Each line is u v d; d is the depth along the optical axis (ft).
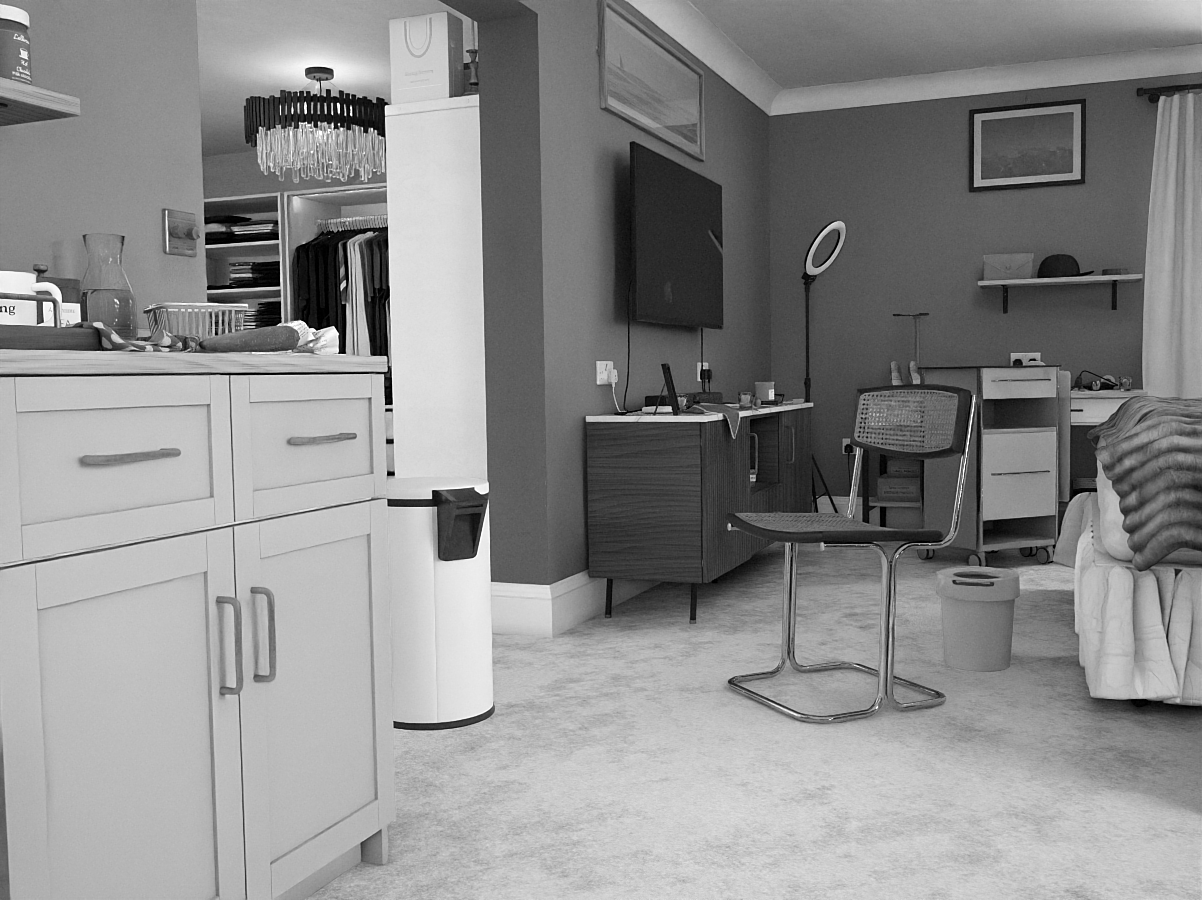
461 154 13.123
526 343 12.683
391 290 13.578
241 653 5.382
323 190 22.941
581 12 13.458
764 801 7.750
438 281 13.335
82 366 4.648
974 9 16.507
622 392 14.753
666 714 9.771
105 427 4.810
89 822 4.750
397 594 9.422
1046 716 9.544
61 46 6.643
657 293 14.771
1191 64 18.763
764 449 16.382
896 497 19.489
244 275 23.890
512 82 12.553
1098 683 9.221
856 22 17.032
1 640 4.329
